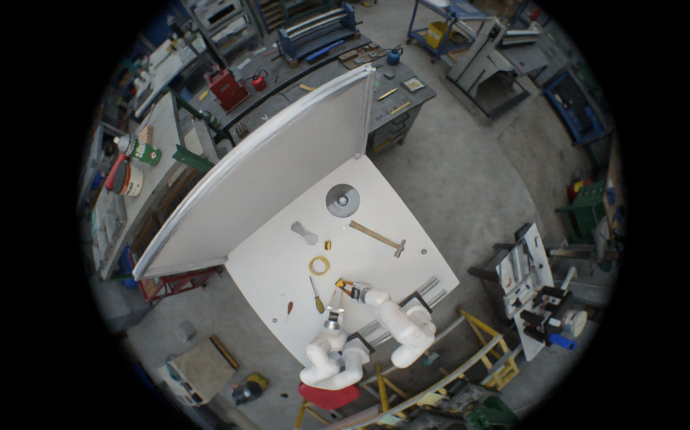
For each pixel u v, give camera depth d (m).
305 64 1.103
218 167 0.420
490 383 0.886
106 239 0.408
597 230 0.673
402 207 1.061
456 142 1.910
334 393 1.163
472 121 1.948
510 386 0.911
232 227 0.788
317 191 1.076
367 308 0.993
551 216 1.787
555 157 1.899
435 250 1.029
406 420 0.853
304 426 1.447
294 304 0.997
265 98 1.101
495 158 1.888
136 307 1.342
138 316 1.451
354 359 0.763
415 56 2.084
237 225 0.812
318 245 1.040
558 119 2.000
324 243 0.997
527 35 1.026
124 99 1.885
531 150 1.908
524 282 1.039
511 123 1.956
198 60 1.378
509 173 1.864
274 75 1.096
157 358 1.516
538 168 1.874
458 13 1.302
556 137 1.947
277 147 0.554
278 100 1.064
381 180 1.081
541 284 1.074
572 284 1.162
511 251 1.096
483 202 1.824
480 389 0.749
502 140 1.920
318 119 0.567
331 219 1.057
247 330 1.669
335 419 1.478
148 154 0.410
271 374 1.589
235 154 0.425
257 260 1.030
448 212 1.816
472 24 2.277
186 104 0.633
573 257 0.990
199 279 1.557
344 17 0.934
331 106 0.547
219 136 1.127
